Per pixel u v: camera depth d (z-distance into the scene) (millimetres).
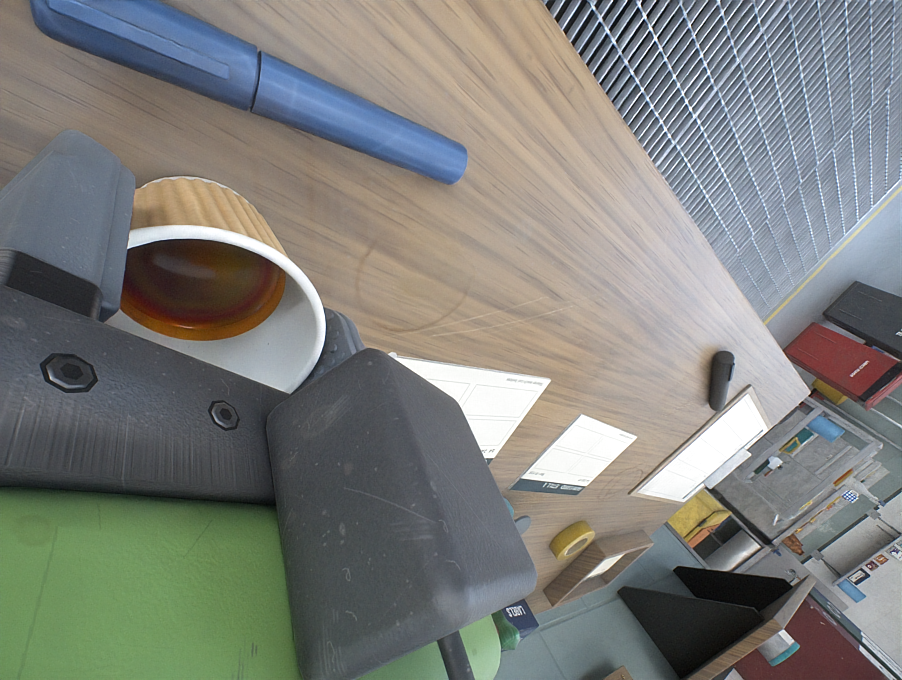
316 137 144
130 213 72
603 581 834
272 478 56
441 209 184
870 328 3039
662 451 555
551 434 371
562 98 178
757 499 4517
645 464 556
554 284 249
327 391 55
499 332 253
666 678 945
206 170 136
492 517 57
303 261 169
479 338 248
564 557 585
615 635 966
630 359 352
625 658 921
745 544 4514
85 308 52
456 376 256
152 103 120
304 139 143
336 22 128
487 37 150
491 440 324
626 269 273
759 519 4463
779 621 818
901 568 4046
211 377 56
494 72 158
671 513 844
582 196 217
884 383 2901
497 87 162
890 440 4312
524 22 152
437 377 248
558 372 312
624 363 352
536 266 233
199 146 131
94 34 96
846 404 4620
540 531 525
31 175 63
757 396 604
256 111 122
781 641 918
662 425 492
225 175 139
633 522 735
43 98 110
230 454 52
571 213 220
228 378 59
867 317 3065
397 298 202
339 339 127
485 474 66
